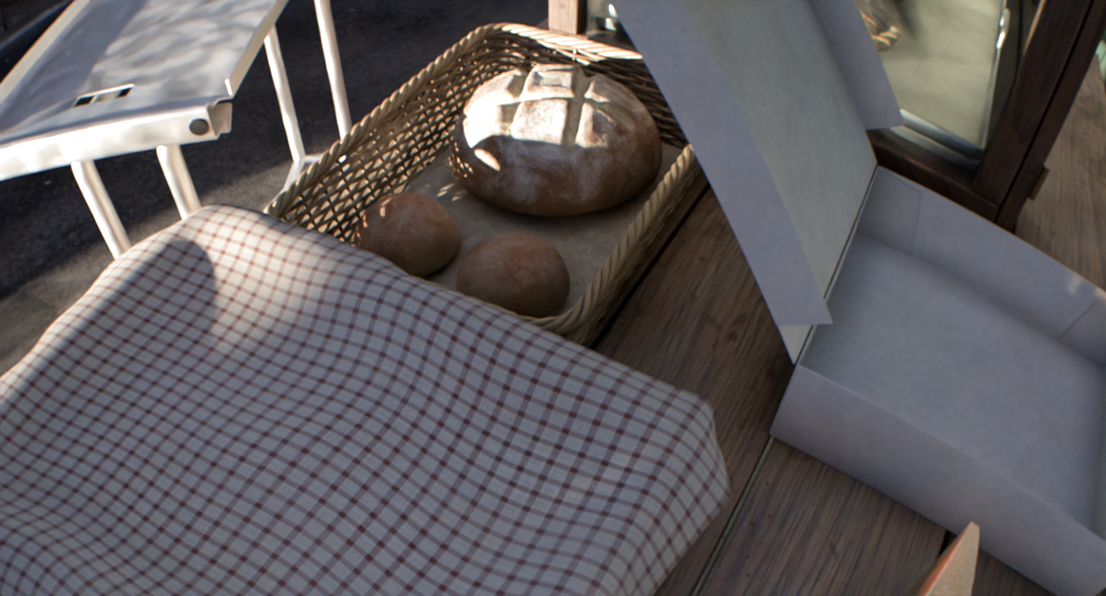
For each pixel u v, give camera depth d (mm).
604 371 409
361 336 444
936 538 490
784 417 501
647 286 582
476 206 613
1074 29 380
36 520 401
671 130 638
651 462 386
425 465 415
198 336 461
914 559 484
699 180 635
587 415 403
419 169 652
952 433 520
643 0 298
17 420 428
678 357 553
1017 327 563
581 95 549
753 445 522
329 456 416
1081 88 769
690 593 484
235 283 470
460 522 400
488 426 418
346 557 399
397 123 592
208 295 470
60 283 1832
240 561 401
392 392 434
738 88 388
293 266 457
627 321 568
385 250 551
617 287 552
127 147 671
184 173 783
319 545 402
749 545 493
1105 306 497
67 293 1812
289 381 444
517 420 415
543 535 386
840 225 491
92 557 390
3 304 1824
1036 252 508
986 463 510
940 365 546
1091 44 382
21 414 429
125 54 721
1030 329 563
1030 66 435
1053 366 546
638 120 555
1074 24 376
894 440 457
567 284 545
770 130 415
